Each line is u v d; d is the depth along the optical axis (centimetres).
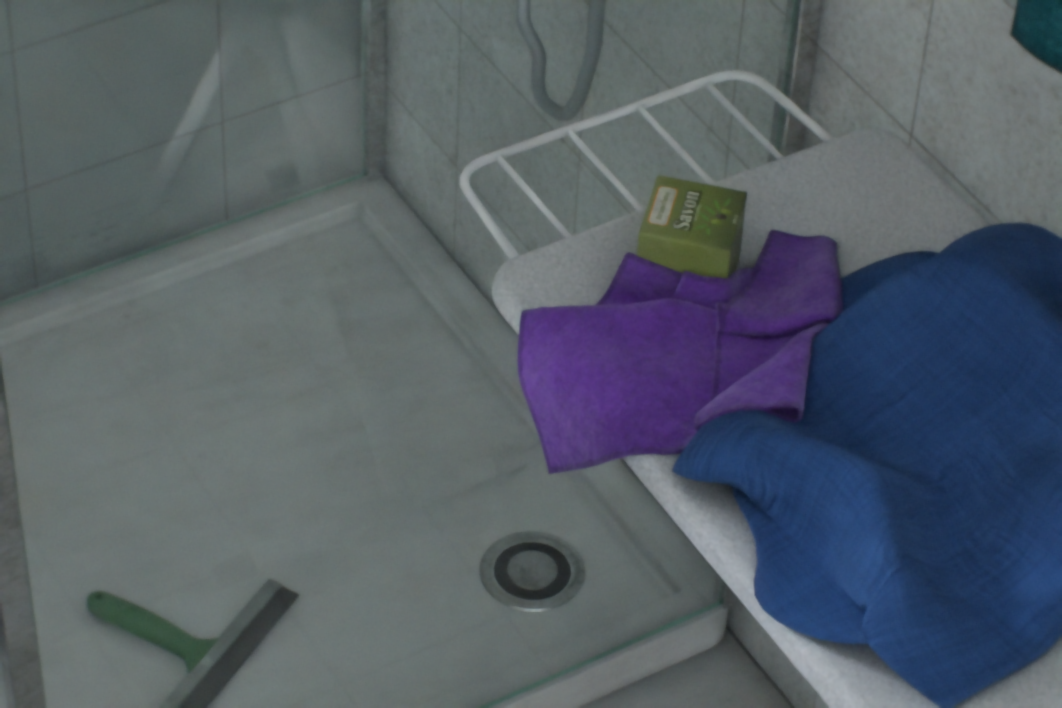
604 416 205.5
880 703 187.3
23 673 246.0
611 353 208.1
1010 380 199.8
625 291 213.3
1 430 225.7
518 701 290.8
